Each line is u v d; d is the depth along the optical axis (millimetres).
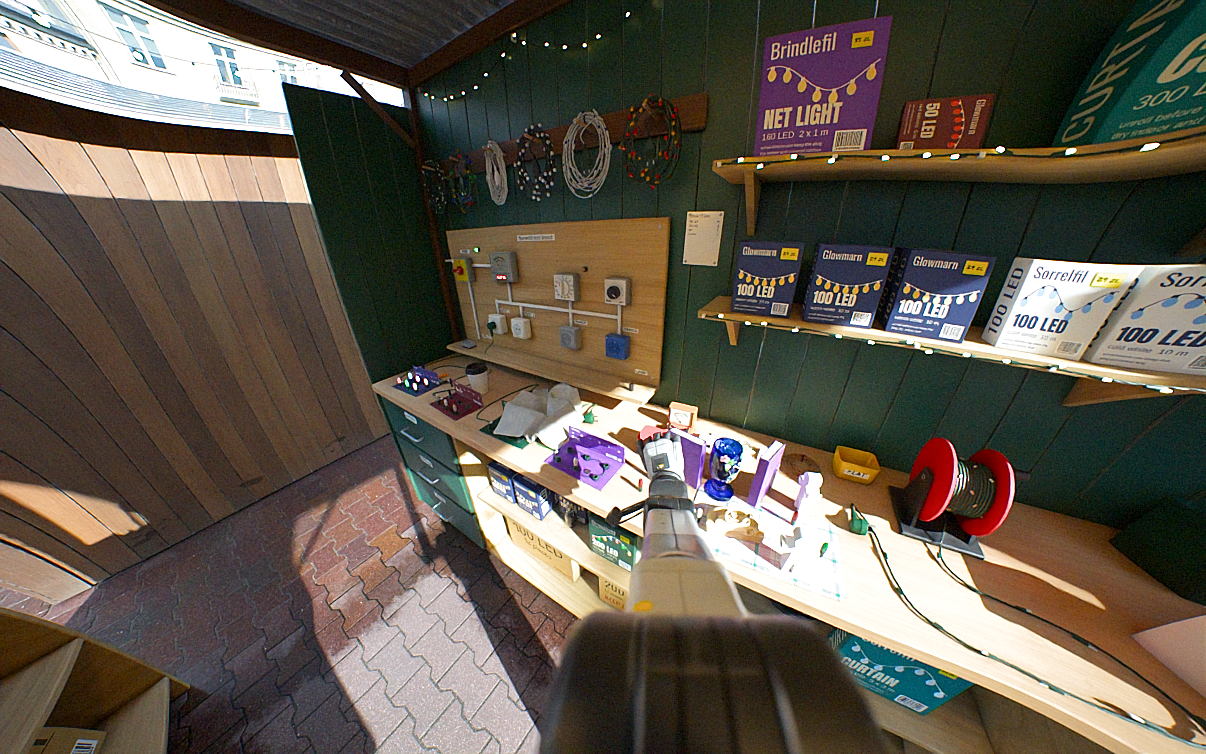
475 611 1281
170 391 1375
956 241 572
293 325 1819
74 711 733
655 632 99
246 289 1583
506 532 1522
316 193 1082
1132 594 441
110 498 1226
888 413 767
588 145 917
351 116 1106
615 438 988
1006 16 415
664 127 786
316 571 1411
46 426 1055
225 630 1111
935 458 608
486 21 922
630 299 1017
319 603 1268
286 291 1750
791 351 849
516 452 934
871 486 752
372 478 2040
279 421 1847
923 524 620
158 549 1395
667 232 877
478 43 970
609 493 778
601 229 984
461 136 1198
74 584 1164
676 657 88
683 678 81
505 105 1036
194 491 1513
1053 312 415
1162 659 368
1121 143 308
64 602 1153
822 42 462
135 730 750
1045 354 437
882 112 560
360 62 1057
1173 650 363
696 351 1010
